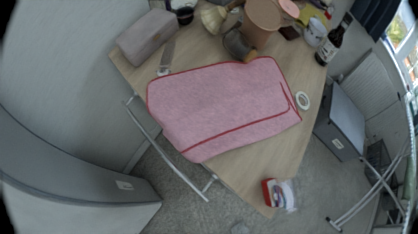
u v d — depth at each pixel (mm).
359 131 753
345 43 779
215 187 931
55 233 128
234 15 420
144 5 394
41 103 192
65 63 242
